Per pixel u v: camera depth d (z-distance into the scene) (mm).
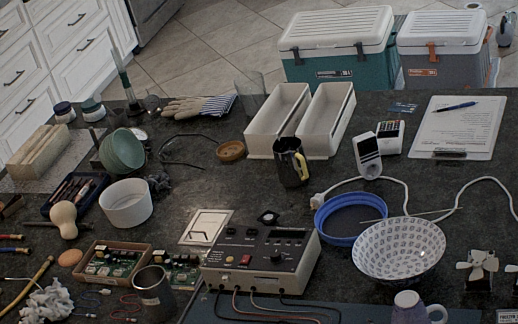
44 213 2316
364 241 1802
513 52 4321
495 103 2246
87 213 2288
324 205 2007
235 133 2462
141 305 1897
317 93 2408
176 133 2551
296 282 1767
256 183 2212
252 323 1756
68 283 2034
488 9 4831
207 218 2127
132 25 5363
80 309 1935
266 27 5361
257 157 2312
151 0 5484
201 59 5181
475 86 3952
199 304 1849
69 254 2126
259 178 2228
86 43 4861
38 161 2514
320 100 2432
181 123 2598
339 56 4114
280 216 2062
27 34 4342
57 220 2182
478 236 1813
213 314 1809
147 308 1813
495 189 1938
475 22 3919
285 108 2511
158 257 1994
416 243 1806
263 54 5021
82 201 2343
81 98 4824
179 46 5446
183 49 5386
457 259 1768
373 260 1799
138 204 2143
